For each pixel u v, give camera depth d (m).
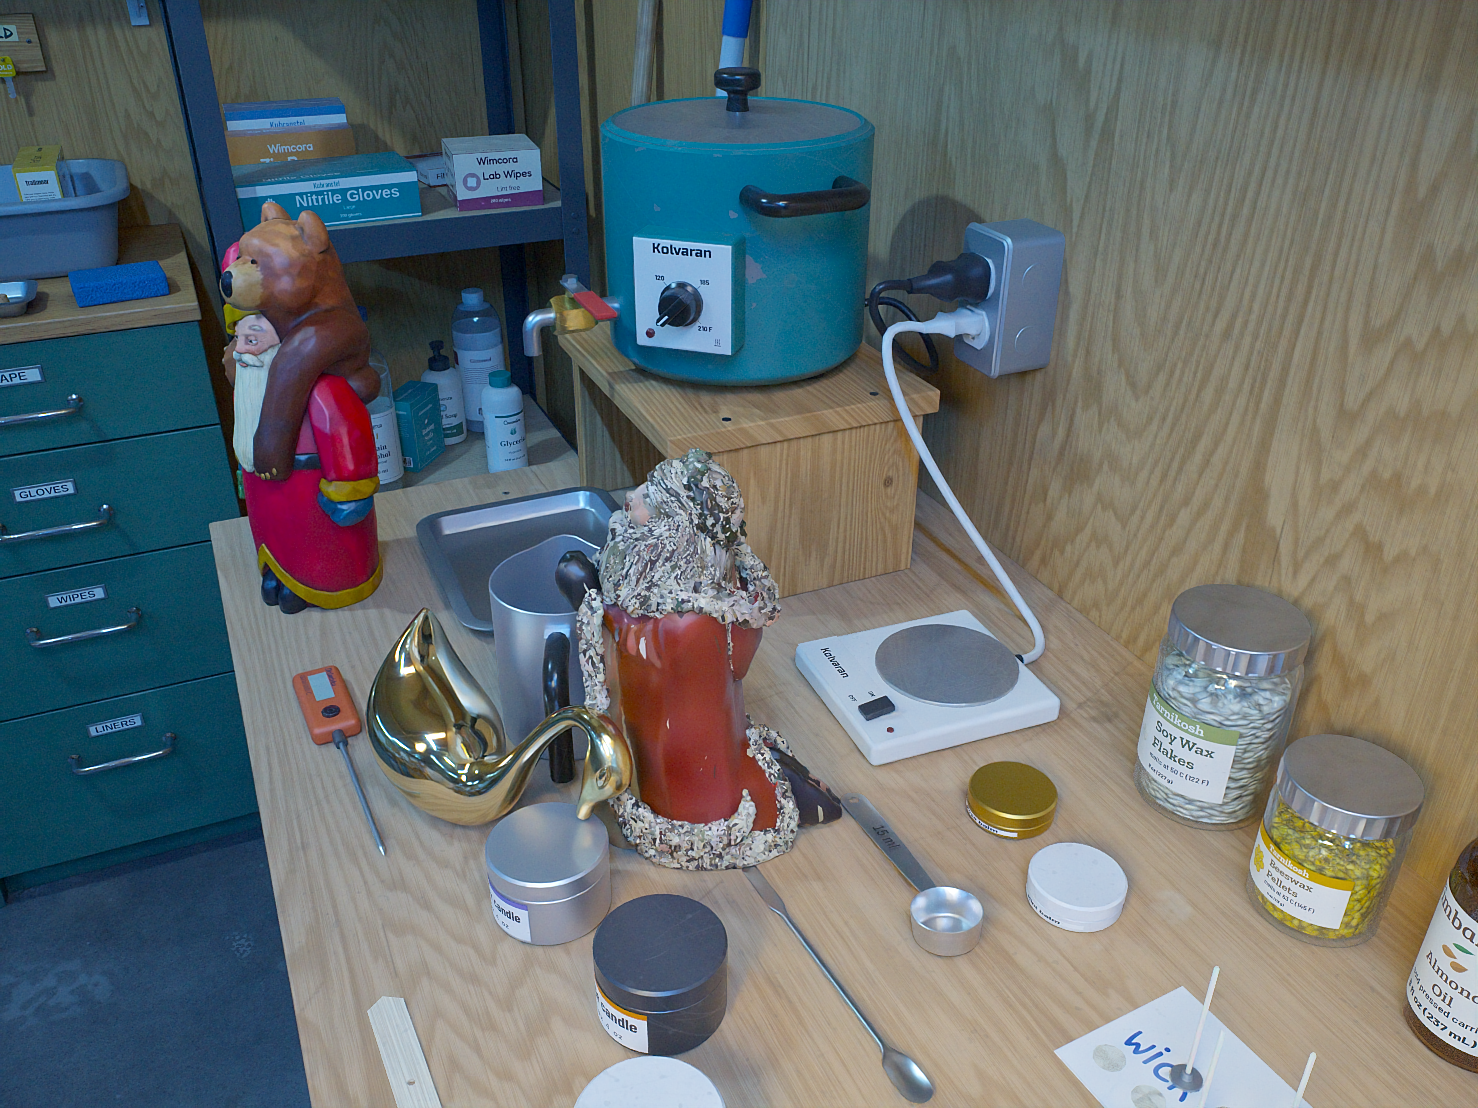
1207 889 0.701
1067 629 0.934
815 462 0.923
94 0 1.767
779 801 0.709
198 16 1.484
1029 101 0.889
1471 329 0.616
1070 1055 0.602
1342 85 0.655
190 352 1.626
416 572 1.004
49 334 1.544
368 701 0.725
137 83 1.835
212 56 1.858
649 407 0.904
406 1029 0.613
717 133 0.847
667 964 0.593
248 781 1.956
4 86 1.770
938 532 1.066
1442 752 0.682
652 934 0.609
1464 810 0.676
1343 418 0.697
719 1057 0.602
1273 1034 0.615
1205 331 0.779
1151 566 0.870
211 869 1.978
